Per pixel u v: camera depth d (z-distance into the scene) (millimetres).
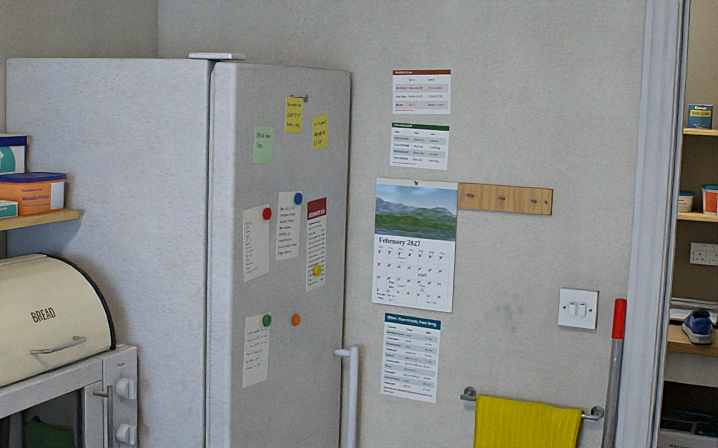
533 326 2276
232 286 1941
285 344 2168
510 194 2253
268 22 2492
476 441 2295
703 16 3931
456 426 2382
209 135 1936
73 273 1959
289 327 2180
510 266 2286
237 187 1927
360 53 2393
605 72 2150
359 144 2418
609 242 2183
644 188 2125
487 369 2334
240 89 1906
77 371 1835
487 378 2337
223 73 1891
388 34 2358
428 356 2395
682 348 3517
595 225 2193
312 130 2203
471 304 2336
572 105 2188
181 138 1947
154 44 2628
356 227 2444
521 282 2278
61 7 2279
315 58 2446
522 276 2276
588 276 2211
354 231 2447
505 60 2243
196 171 1939
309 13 2441
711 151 3971
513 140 2254
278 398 2158
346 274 2468
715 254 3967
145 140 1984
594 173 2182
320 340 2333
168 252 1987
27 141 2119
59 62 2060
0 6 2099
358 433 2498
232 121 1897
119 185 2023
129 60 1983
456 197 2318
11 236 2166
